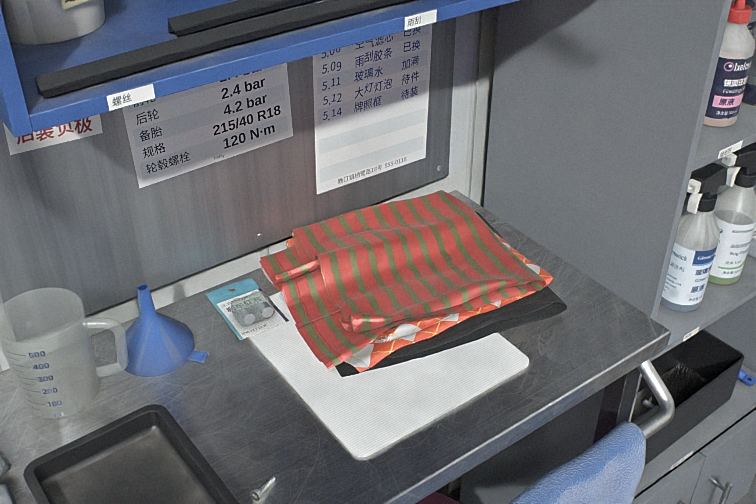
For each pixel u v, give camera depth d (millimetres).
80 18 706
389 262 1085
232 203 1065
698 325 1262
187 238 1049
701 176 1157
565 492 912
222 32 687
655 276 1086
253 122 1024
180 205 1019
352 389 927
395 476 833
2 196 878
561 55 1087
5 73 568
